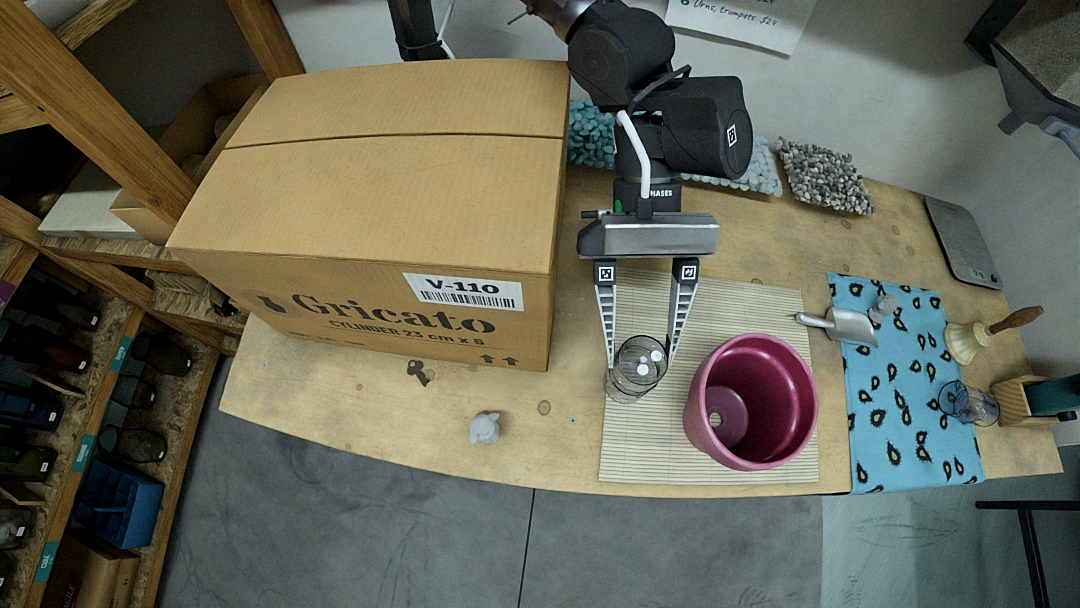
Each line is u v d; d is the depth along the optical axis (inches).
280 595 39.44
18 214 20.58
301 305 14.97
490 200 11.54
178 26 19.42
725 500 45.77
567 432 17.99
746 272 21.62
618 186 12.79
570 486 16.86
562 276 21.60
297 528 44.03
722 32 18.56
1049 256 17.70
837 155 23.14
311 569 41.56
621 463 17.10
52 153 27.80
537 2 10.04
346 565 42.22
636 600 40.50
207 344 49.84
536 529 45.22
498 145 12.60
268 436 49.77
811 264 21.87
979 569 36.07
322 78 15.38
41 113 8.74
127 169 12.44
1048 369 17.21
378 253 10.81
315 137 13.36
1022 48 10.41
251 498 45.40
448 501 46.80
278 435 49.93
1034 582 28.66
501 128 12.99
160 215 15.42
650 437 17.59
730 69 21.15
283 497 45.87
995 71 14.70
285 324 17.92
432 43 17.25
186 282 34.09
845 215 23.75
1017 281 20.31
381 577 41.79
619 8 9.60
